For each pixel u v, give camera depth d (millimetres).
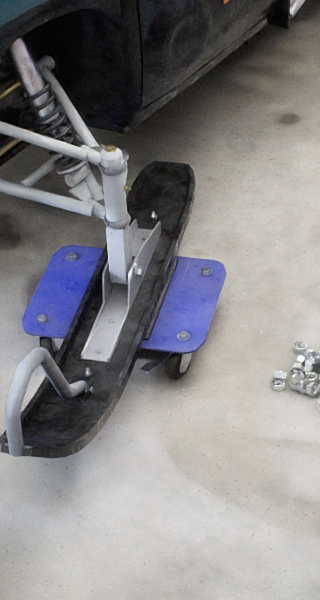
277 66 3591
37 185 3218
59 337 2642
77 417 2386
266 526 2353
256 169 3219
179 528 2361
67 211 3127
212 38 2811
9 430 2094
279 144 3297
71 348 2586
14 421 2084
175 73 2730
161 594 2252
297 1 3084
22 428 2324
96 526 2375
